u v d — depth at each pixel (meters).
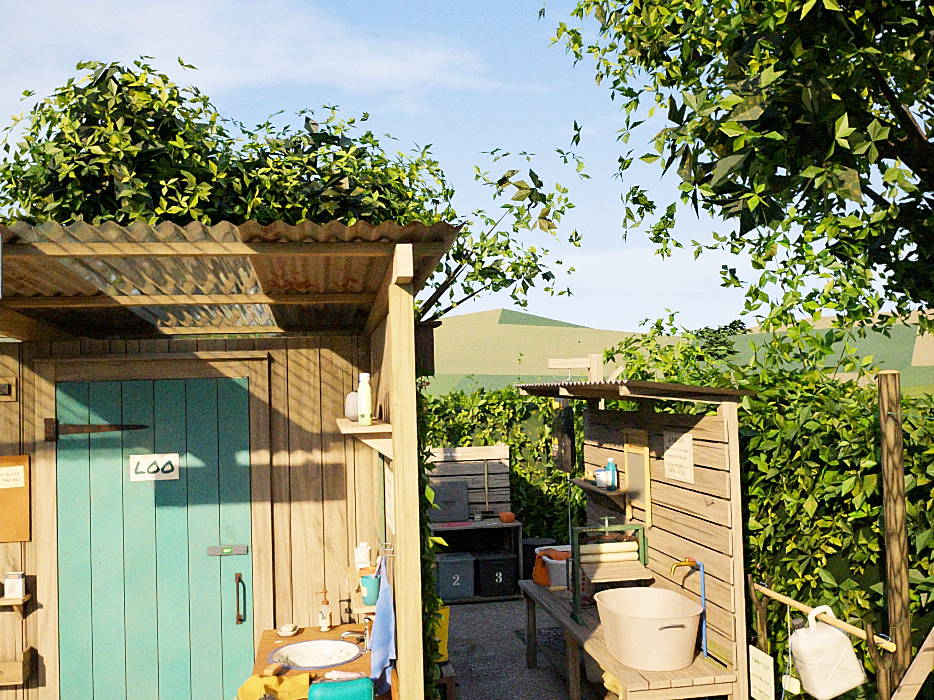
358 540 3.830
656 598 4.347
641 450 4.728
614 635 3.997
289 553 3.781
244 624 3.717
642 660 3.851
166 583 3.674
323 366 3.842
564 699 5.071
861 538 3.431
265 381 3.779
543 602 5.146
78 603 3.614
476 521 7.717
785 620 3.972
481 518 7.746
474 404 7.999
